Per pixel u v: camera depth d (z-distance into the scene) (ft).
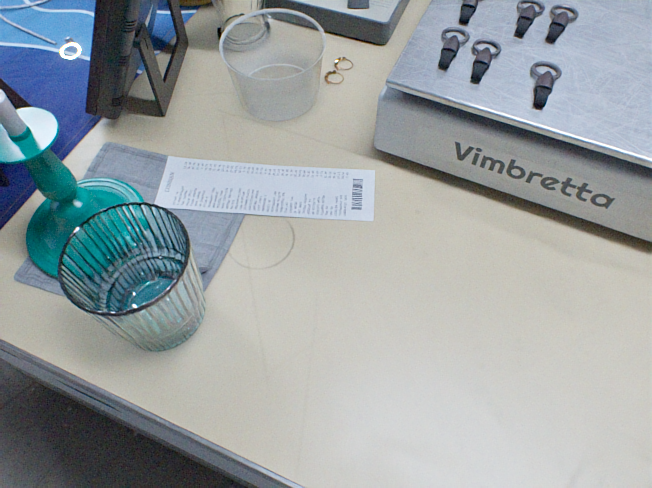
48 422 4.164
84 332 1.351
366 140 1.677
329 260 1.453
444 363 1.300
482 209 1.536
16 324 1.364
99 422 4.161
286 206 1.543
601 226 1.502
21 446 4.073
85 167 1.631
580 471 1.171
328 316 1.367
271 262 1.451
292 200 1.556
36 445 4.076
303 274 1.431
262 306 1.384
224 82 1.819
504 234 1.491
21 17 2.006
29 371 3.691
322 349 1.322
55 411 4.208
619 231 1.493
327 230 1.504
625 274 1.422
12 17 2.007
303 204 1.548
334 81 1.817
